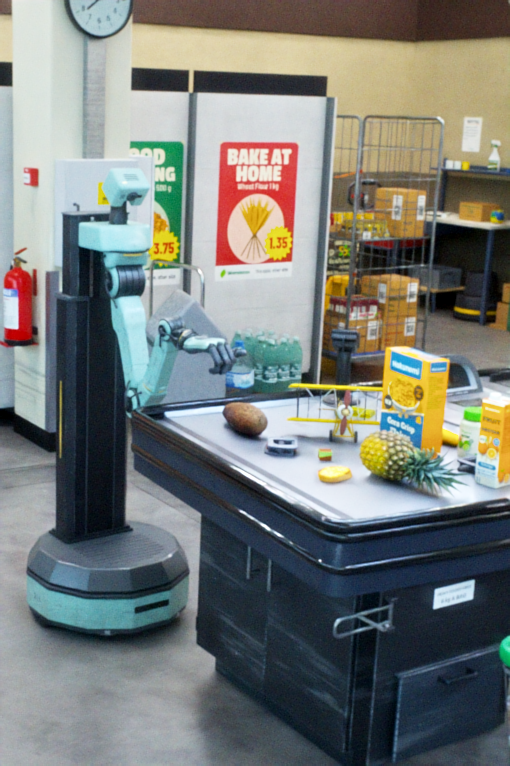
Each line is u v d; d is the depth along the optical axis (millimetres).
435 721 2826
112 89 5725
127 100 5781
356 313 7607
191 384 5781
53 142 5630
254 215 6993
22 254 6047
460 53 10573
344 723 3085
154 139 6521
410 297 7817
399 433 3137
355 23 10597
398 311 7729
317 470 3032
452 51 10654
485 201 10511
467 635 2852
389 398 3165
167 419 3506
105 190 3724
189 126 6600
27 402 6203
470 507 2691
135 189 3685
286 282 7238
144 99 6430
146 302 6747
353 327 7559
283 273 7208
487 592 2853
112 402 4057
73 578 3884
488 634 2893
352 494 2850
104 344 3983
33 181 5765
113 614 3873
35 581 3990
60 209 5663
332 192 10956
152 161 5942
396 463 2910
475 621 2855
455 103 10693
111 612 3871
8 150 6090
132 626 3890
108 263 3741
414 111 11156
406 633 2736
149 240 3808
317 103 7038
